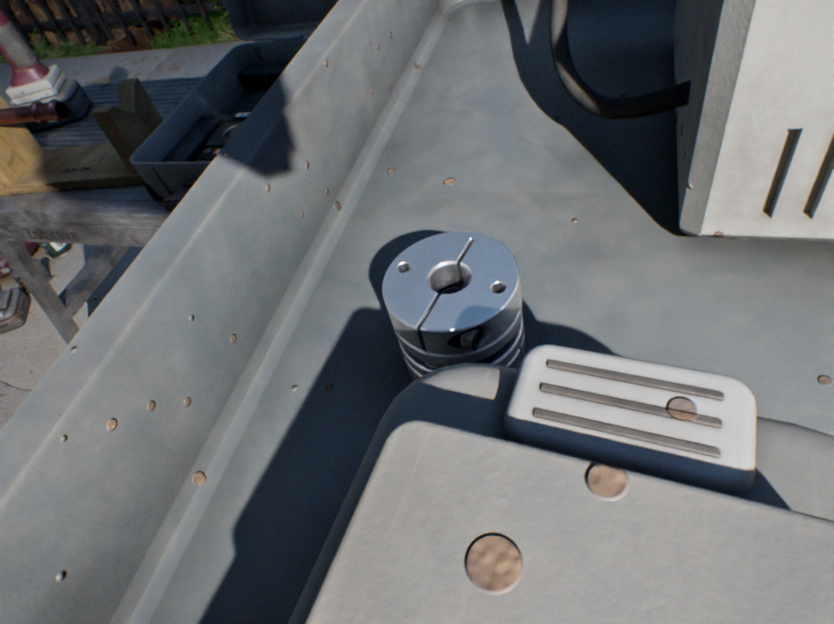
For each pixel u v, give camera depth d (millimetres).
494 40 270
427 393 85
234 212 148
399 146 226
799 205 140
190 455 139
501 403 81
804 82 118
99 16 2746
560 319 155
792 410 126
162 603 125
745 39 115
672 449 68
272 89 179
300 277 182
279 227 169
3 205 893
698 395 71
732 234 151
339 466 139
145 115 829
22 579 100
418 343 128
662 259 161
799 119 124
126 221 815
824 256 151
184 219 141
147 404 125
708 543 53
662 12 256
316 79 183
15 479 98
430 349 127
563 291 161
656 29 247
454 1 304
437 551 58
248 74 944
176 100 1021
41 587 104
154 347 125
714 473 65
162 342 128
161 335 127
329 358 162
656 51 235
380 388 151
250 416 154
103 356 114
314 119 184
